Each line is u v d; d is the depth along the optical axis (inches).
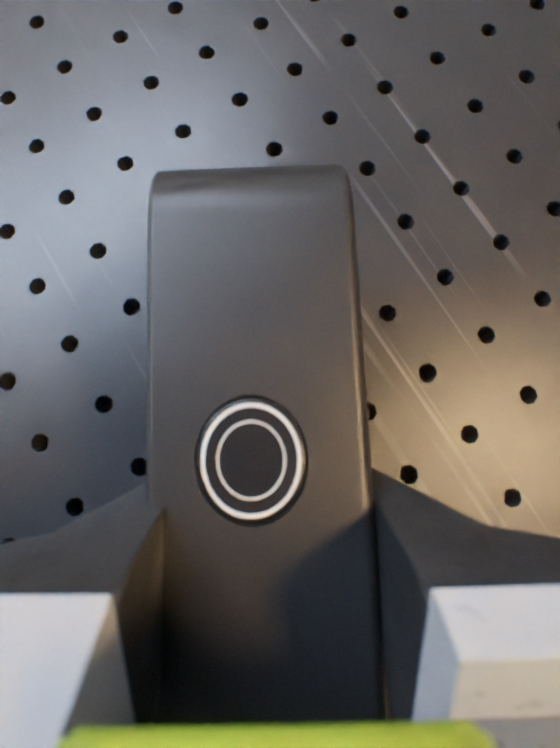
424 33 7.79
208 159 7.45
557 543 3.14
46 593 2.75
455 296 7.09
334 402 4.00
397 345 6.98
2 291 7.13
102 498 6.66
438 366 6.93
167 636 3.73
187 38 7.79
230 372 4.05
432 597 2.61
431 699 2.63
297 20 7.83
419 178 7.38
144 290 7.12
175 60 7.73
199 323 4.11
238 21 7.84
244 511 3.87
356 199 7.33
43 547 3.20
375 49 7.74
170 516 3.87
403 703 3.18
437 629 2.53
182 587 3.78
